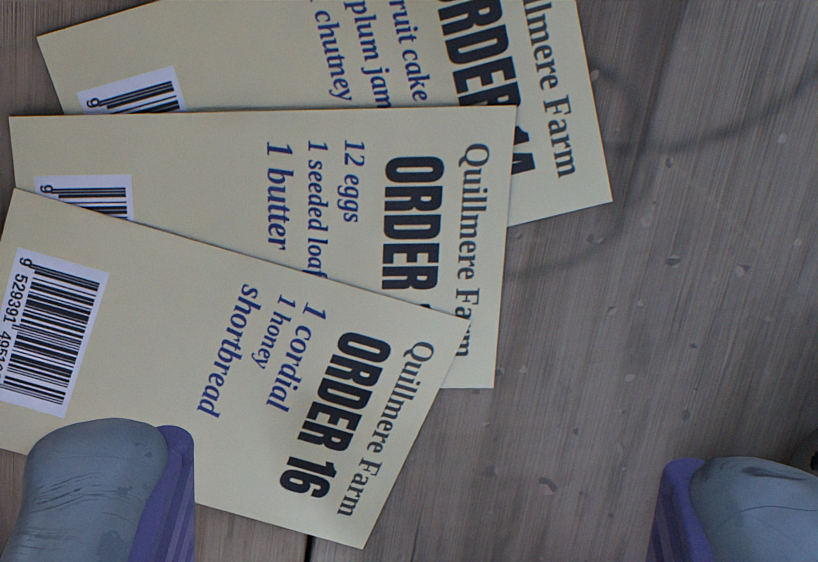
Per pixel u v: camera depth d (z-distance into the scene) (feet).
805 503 0.411
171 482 0.438
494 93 1.239
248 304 1.360
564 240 1.303
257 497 1.473
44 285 1.371
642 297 1.323
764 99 1.221
